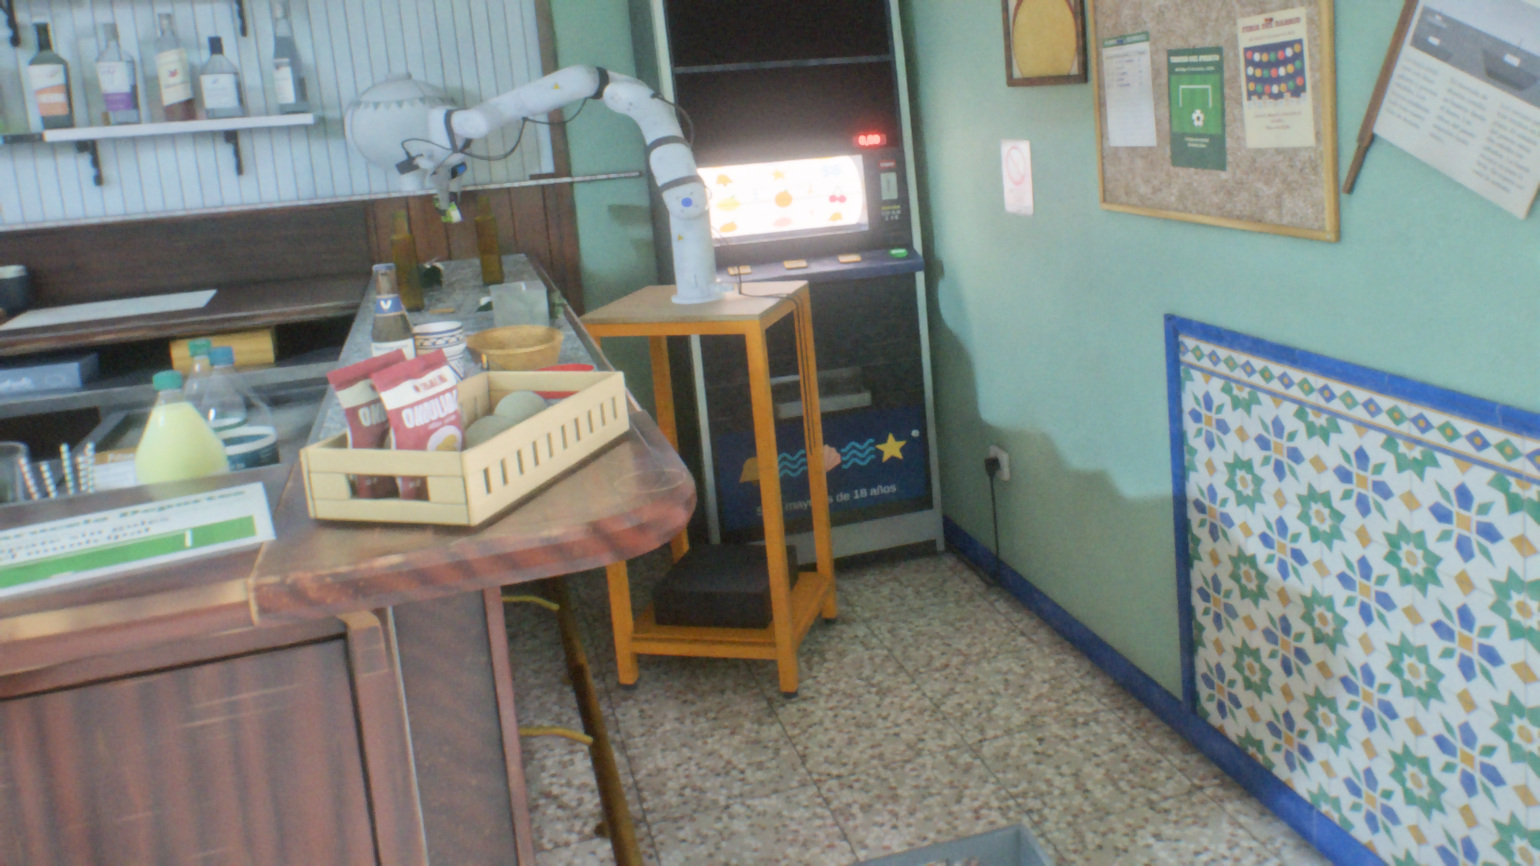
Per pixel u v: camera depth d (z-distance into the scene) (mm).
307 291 3076
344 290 3049
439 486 1231
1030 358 2967
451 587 1193
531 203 3533
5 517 1374
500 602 1408
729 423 3285
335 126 3346
